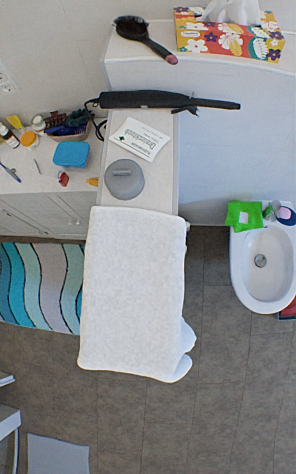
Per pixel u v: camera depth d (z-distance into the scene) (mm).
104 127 900
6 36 507
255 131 672
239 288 1082
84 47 591
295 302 1393
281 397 1289
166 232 474
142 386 1414
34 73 676
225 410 1319
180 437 1296
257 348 1401
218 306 1490
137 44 471
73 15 471
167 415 1349
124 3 443
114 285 462
